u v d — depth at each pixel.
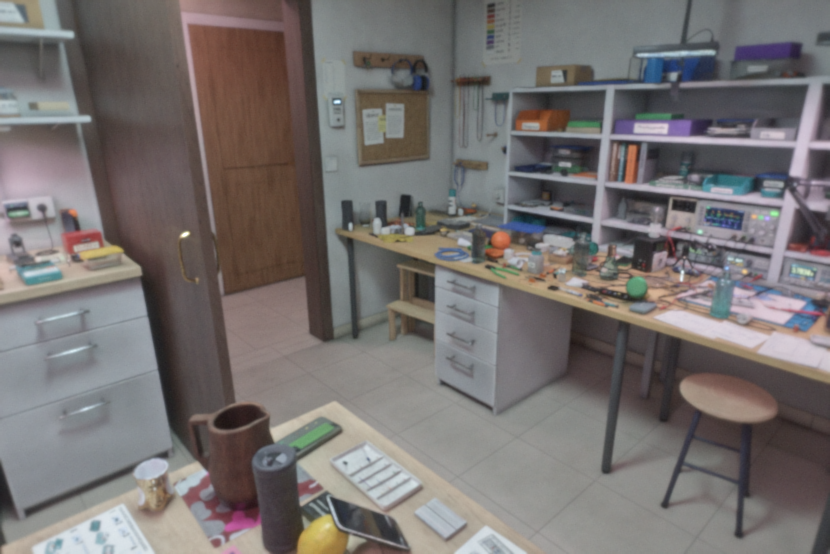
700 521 1.927
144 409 2.162
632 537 1.860
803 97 2.195
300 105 2.986
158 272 2.044
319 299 3.332
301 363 3.136
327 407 1.326
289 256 4.573
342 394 2.797
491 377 2.525
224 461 0.949
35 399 1.888
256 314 3.878
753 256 2.176
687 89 2.521
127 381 2.090
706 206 2.266
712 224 2.264
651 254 2.302
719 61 2.416
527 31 3.126
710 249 2.131
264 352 3.281
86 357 1.969
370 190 3.384
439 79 3.557
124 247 2.393
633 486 2.105
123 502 1.016
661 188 2.377
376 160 3.333
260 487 0.857
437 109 3.608
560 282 2.222
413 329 3.566
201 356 1.860
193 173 1.530
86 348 1.922
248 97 4.008
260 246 4.366
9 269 1.962
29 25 1.886
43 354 1.872
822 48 2.133
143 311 2.068
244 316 3.844
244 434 0.942
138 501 0.997
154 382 2.163
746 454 1.802
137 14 1.564
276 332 3.567
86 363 1.973
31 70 2.104
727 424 2.500
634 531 1.886
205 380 1.889
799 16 2.165
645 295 1.970
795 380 2.474
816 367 1.495
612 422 2.091
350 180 3.262
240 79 3.936
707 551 1.799
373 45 3.145
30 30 1.845
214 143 3.924
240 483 0.956
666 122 2.313
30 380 1.864
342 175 3.213
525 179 3.124
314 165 3.058
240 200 4.157
